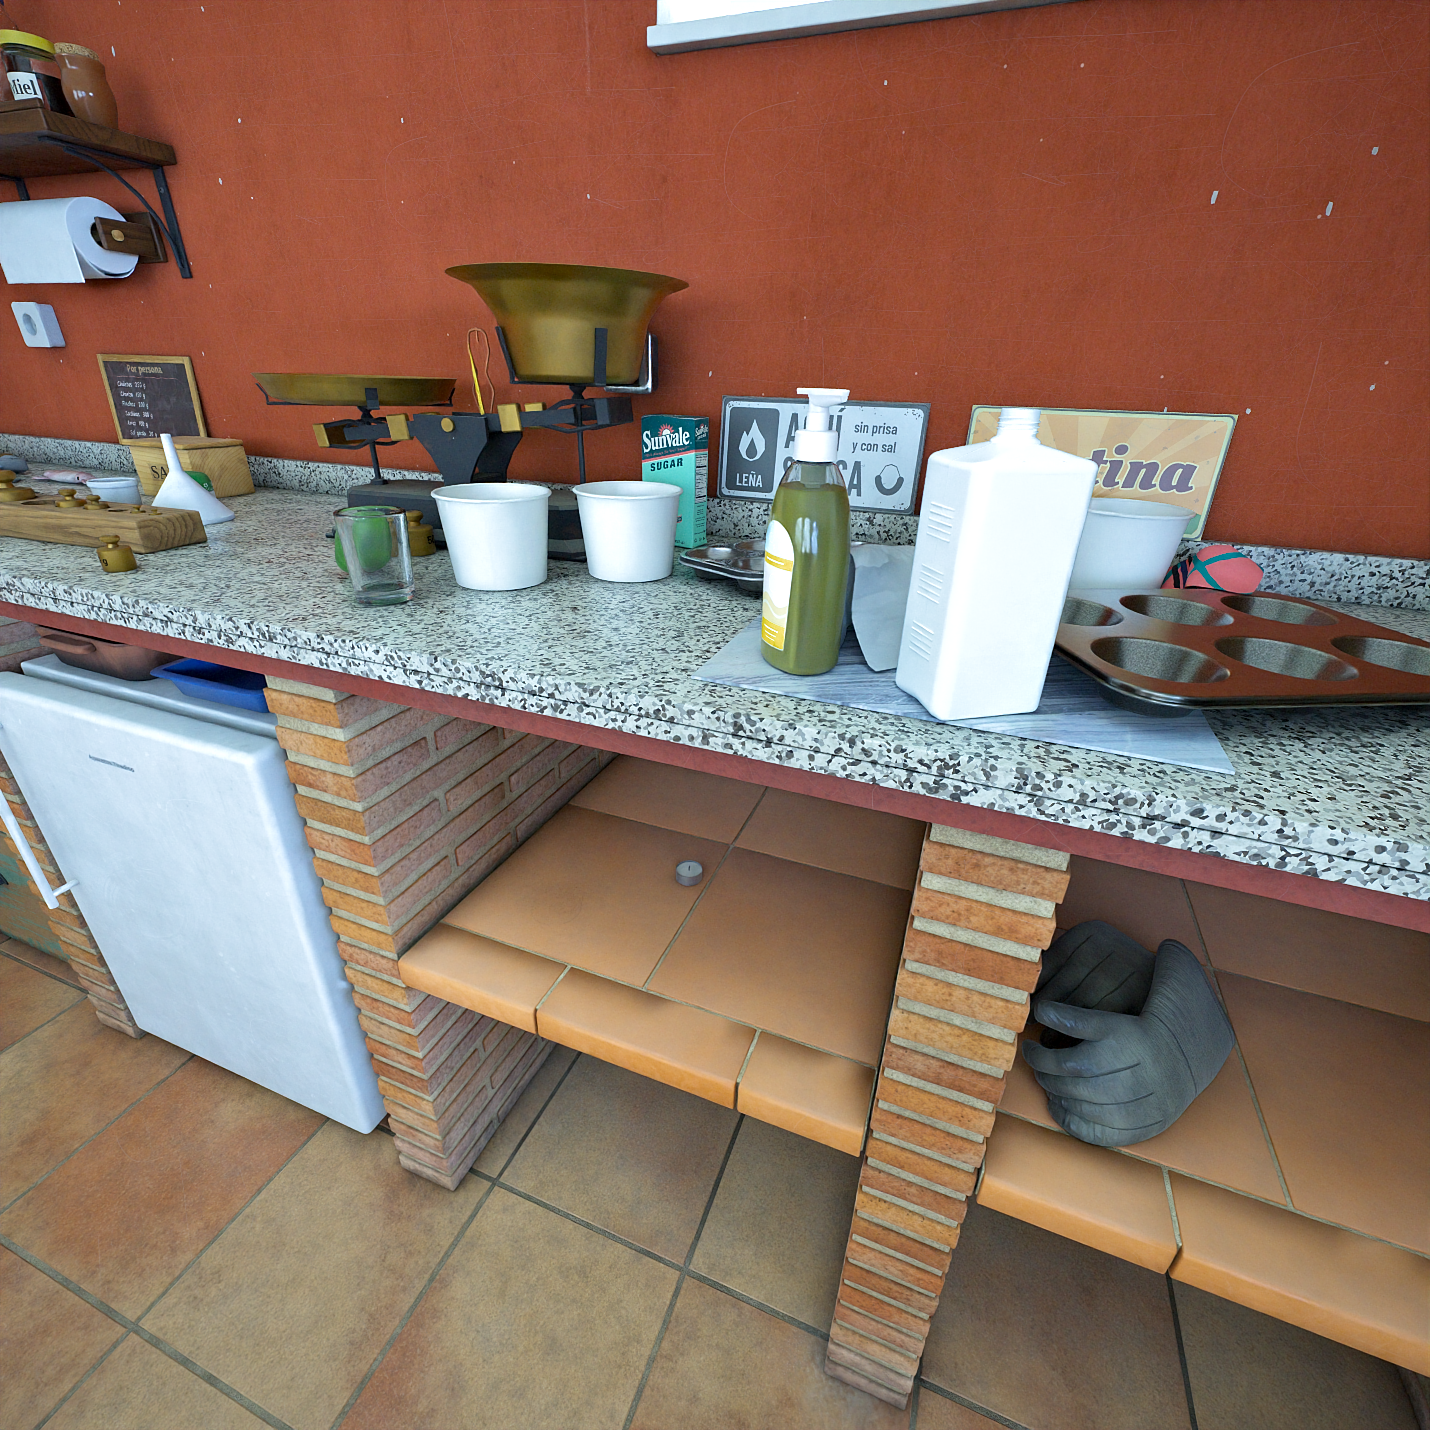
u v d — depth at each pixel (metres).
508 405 0.896
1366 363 0.763
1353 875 0.408
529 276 0.750
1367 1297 0.560
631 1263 0.993
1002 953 0.539
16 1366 0.877
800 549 0.527
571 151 0.962
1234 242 0.761
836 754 0.499
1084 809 0.450
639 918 0.924
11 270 1.257
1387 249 0.723
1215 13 0.700
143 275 1.315
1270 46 0.695
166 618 0.716
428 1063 0.949
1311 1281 0.569
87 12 1.139
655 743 0.568
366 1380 0.873
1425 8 0.652
